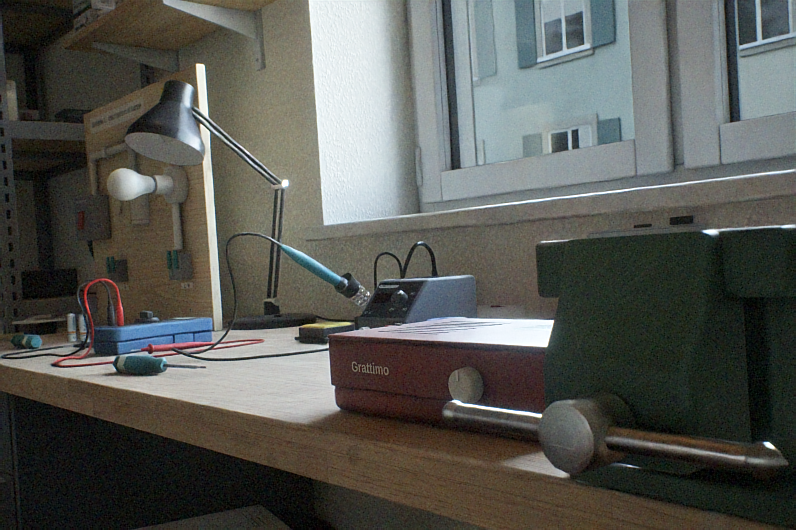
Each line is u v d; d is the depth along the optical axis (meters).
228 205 1.989
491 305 1.259
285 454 0.657
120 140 1.861
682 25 1.331
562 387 0.376
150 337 1.297
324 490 1.755
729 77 1.315
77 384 0.999
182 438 0.794
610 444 0.329
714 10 1.296
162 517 1.496
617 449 0.328
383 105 1.806
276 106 1.805
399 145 1.832
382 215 1.797
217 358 1.092
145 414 0.855
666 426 0.337
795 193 0.951
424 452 0.532
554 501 0.453
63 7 2.501
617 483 0.415
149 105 1.738
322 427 0.622
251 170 1.899
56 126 2.047
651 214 1.125
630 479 0.409
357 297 1.338
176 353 1.206
